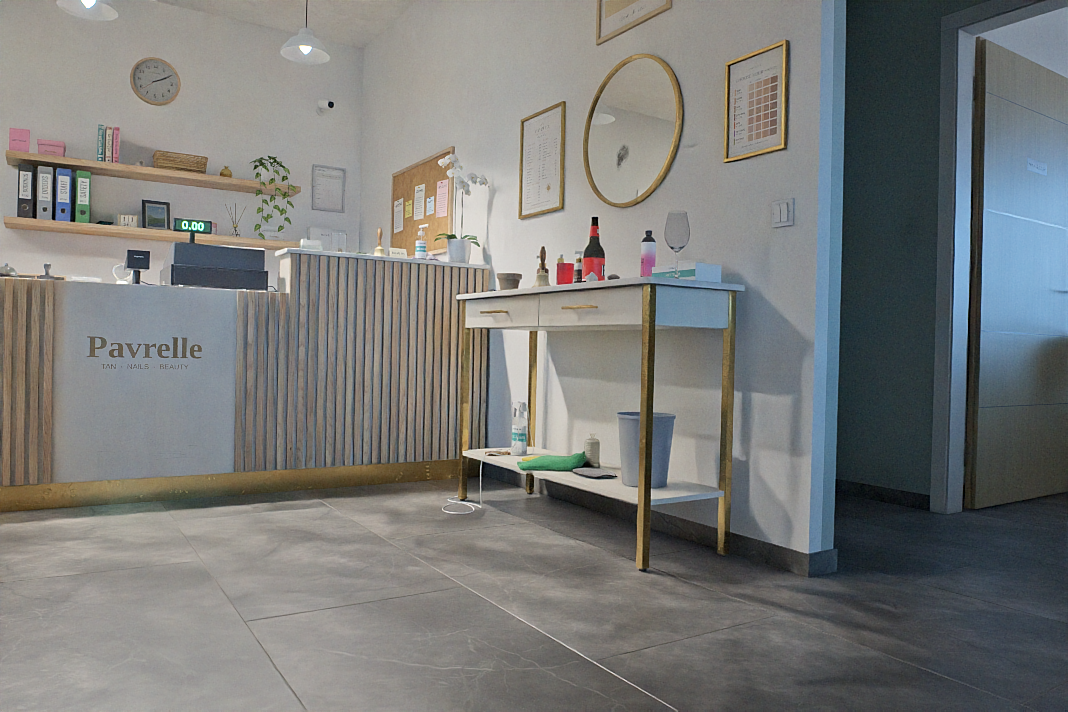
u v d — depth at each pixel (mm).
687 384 2800
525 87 3778
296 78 5469
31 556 2337
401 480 3791
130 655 1628
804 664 1673
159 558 2364
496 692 1507
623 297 2453
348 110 5679
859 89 3701
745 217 2578
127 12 4878
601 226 3246
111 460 3110
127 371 3135
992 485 3465
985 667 1666
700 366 2746
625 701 1480
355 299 3650
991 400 3443
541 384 3617
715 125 2699
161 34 4989
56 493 3004
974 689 1553
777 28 2471
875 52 3629
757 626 1904
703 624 1912
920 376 3424
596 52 3292
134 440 3154
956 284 3309
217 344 3322
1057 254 3764
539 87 3670
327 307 3579
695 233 2776
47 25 4643
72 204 4742
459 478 3387
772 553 2448
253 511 3062
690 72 2807
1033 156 3615
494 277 4009
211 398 3313
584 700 1481
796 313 2397
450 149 4417
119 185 4881
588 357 3310
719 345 2670
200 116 5132
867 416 3645
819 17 2335
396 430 3775
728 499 2550
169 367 3221
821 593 2177
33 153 4408
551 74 3584
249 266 3467
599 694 1509
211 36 5155
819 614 2000
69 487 3028
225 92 5213
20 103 4580
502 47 3976
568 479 2705
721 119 2675
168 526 2774
